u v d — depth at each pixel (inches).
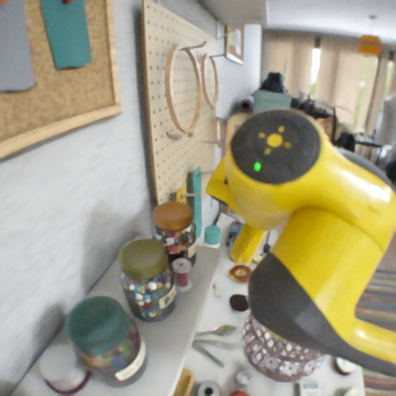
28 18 5.72
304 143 5.80
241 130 6.92
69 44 7.70
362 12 68.35
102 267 14.05
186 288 13.01
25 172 7.93
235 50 44.72
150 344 10.13
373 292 62.20
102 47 9.72
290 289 6.33
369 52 76.24
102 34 9.43
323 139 5.81
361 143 118.48
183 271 12.04
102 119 11.88
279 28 124.35
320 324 5.80
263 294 6.76
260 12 24.07
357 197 6.03
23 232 8.19
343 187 5.97
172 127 19.03
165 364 9.26
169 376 8.77
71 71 8.40
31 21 5.87
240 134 6.85
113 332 6.83
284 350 24.92
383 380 38.77
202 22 23.71
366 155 148.09
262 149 6.27
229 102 47.80
